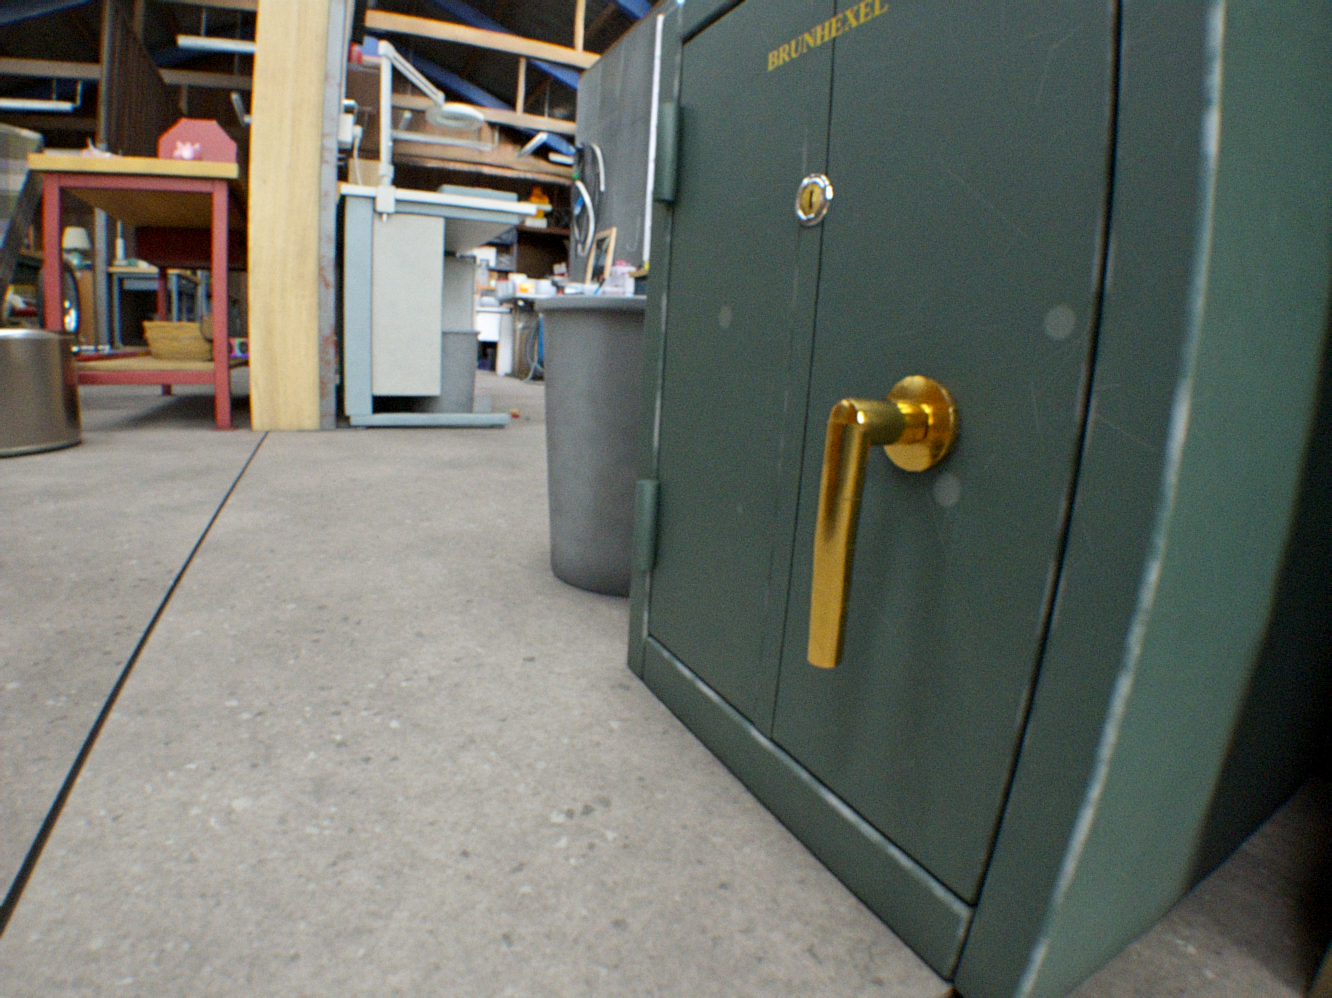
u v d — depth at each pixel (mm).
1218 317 189
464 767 429
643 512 519
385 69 1833
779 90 363
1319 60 201
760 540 404
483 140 11930
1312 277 226
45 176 1540
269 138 1757
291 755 422
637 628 564
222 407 1883
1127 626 208
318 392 1972
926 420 277
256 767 404
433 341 2105
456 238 2680
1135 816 241
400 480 1325
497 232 2512
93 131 9921
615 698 534
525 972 278
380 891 317
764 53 373
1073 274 221
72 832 320
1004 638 254
